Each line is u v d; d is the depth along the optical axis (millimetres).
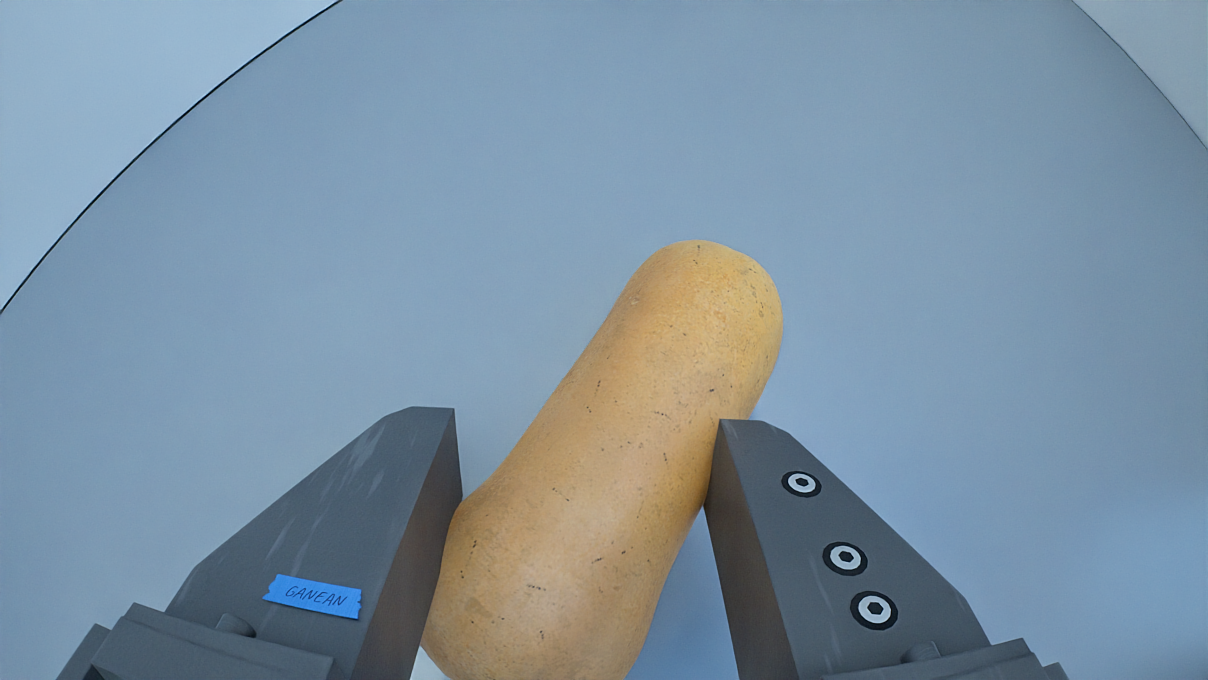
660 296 136
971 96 228
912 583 76
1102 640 145
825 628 69
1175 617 145
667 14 229
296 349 175
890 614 70
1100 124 237
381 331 178
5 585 136
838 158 207
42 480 153
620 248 190
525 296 183
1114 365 185
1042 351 185
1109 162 227
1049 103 236
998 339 185
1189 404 180
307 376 173
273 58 218
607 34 223
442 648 103
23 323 173
